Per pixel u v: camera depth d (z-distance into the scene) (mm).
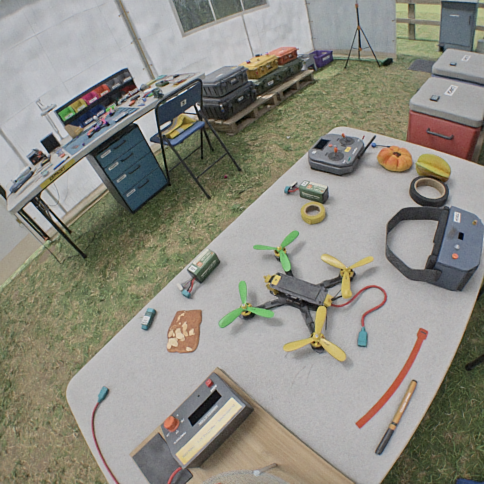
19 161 1937
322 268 584
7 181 1924
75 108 2039
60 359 1472
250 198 1953
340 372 435
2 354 1642
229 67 2547
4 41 1432
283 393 441
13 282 2198
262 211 750
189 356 536
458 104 971
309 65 3293
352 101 2527
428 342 414
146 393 502
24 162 1972
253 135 2556
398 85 2596
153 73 2459
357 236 609
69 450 1087
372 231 605
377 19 2862
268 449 373
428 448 750
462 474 640
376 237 591
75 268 2026
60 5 1575
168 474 374
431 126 1070
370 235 600
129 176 2073
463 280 420
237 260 665
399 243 562
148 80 2461
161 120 1698
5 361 1589
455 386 842
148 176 2196
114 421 474
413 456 753
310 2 3296
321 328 468
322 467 332
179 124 1950
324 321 476
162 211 2155
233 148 2489
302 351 481
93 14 1793
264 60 2660
